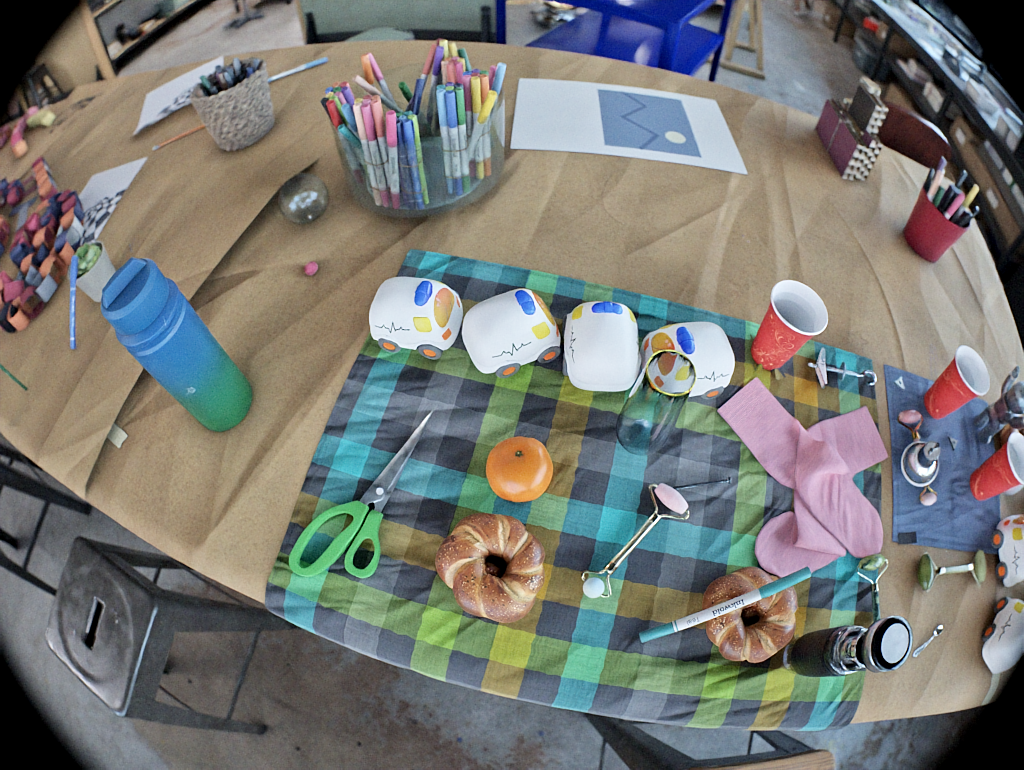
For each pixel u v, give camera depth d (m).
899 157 0.937
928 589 0.472
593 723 1.075
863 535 0.515
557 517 0.543
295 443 0.583
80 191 0.892
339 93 0.622
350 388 0.618
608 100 0.935
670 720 0.443
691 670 0.458
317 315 0.672
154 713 0.694
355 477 0.563
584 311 0.591
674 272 0.708
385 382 0.622
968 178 1.761
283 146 0.878
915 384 0.620
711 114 0.930
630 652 0.471
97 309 0.695
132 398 0.610
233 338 0.657
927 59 1.965
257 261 0.726
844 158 0.834
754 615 0.470
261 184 0.793
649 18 1.182
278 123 0.926
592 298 0.682
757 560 0.512
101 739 0.976
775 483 0.555
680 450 0.578
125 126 1.032
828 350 0.646
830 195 0.822
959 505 0.522
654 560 0.518
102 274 0.669
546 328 0.592
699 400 0.609
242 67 0.833
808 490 0.541
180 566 1.129
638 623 0.486
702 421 0.596
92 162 0.957
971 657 0.410
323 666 1.221
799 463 0.555
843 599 0.481
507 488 0.516
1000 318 0.697
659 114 0.916
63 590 0.711
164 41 3.766
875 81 3.148
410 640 0.478
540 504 0.550
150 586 0.783
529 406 0.606
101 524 1.373
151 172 0.884
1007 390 0.506
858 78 3.103
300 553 0.513
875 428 0.584
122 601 0.723
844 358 0.640
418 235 0.741
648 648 0.472
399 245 0.731
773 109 0.972
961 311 0.697
